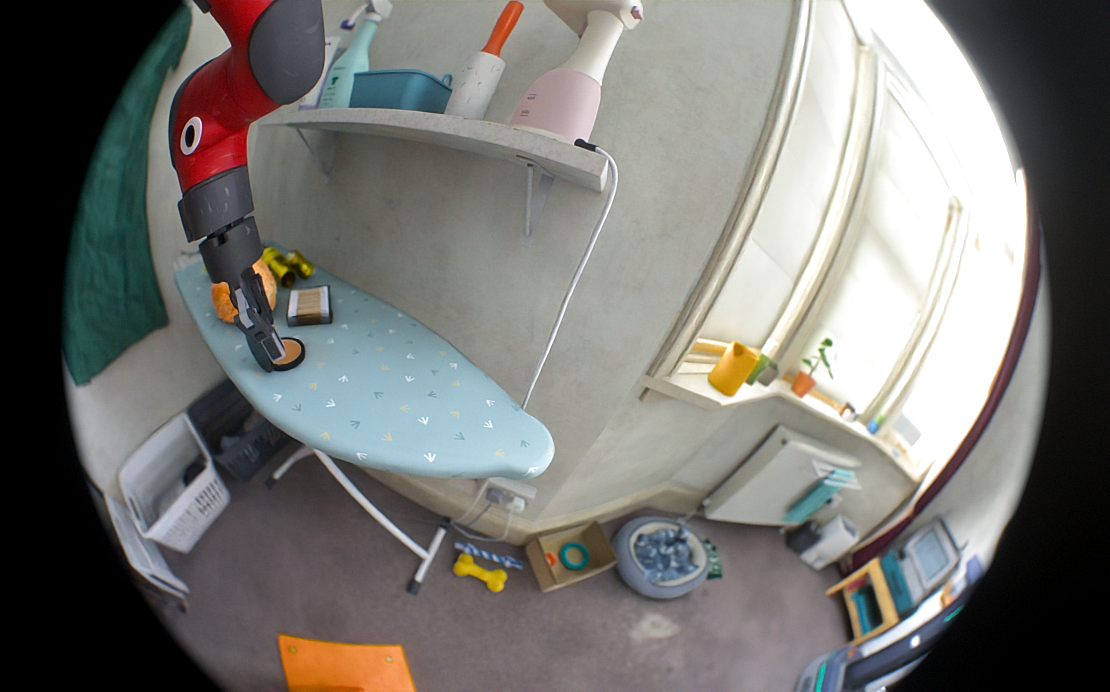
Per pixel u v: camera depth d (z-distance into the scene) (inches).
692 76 11.77
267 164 18.02
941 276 19.20
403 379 14.35
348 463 34.22
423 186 17.49
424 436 11.83
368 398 12.10
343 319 16.17
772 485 37.02
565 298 13.13
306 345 12.63
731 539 43.53
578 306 19.24
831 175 19.60
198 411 16.58
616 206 16.26
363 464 9.69
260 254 6.98
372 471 33.89
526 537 32.91
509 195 17.01
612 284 18.25
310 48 2.95
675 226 16.06
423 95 10.07
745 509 40.35
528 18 11.41
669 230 16.24
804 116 13.82
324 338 13.86
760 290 23.57
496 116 14.93
